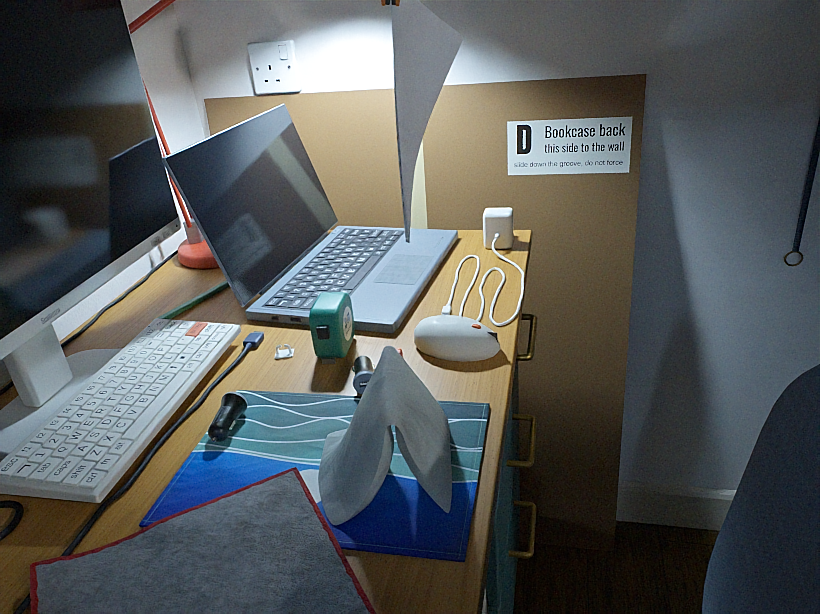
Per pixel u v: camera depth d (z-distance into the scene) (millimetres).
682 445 1332
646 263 1164
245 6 1103
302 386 715
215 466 605
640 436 1344
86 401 671
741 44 970
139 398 672
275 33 1114
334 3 1069
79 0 693
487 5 1020
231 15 1116
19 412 695
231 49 1144
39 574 501
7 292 613
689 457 1343
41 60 645
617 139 1060
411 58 350
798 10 934
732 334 1193
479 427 620
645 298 1197
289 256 963
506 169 1120
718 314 1180
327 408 669
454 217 1174
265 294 895
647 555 1357
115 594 488
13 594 499
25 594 498
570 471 1322
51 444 612
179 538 529
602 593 1287
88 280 719
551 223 1138
